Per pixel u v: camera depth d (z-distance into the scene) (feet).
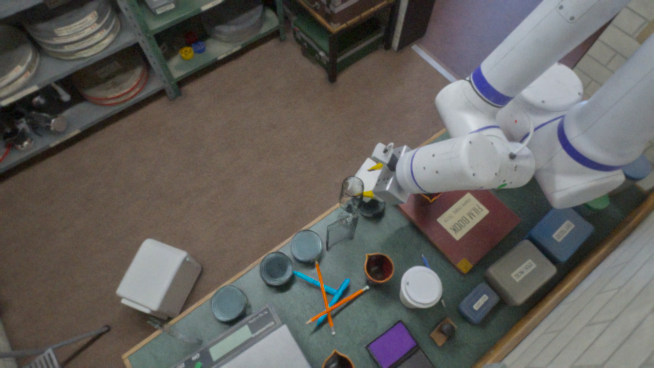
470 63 8.355
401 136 7.512
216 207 6.833
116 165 7.205
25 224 6.680
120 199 6.896
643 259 2.494
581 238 3.332
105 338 5.867
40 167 7.181
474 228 3.465
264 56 8.427
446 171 2.354
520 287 3.142
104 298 6.130
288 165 7.216
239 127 7.594
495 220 3.499
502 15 9.020
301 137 7.494
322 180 7.078
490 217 3.512
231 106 7.821
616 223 3.583
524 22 2.347
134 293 5.288
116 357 5.750
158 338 3.129
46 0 5.889
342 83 8.097
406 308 3.239
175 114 7.729
